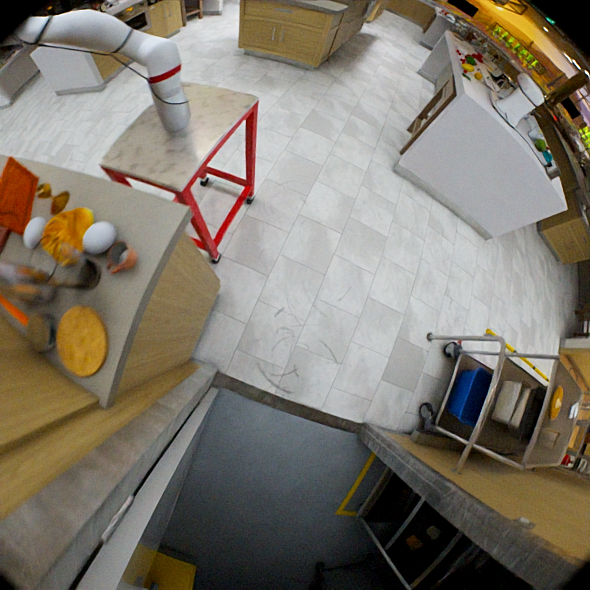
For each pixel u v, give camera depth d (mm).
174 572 872
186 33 1473
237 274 1363
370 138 1590
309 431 1351
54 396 285
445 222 1622
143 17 836
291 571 1222
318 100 1562
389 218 1537
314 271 1428
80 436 266
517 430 867
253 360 1340
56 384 319
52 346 371
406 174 1550
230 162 1409
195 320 1000
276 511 1273
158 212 435
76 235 370
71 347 371
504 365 980
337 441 1370
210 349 1311
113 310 408
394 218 1544
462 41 972
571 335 1996
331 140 1532
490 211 1370
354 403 1403
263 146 1451
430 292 1541
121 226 420
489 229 1546
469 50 928
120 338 406
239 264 1369
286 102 1516
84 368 373
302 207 1450
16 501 75
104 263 410
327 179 1494
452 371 1529
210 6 1370
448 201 1568
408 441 1221
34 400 233
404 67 1858
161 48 264
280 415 1336
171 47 278
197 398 871
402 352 1473
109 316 405
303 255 1426
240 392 1312
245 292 1362
